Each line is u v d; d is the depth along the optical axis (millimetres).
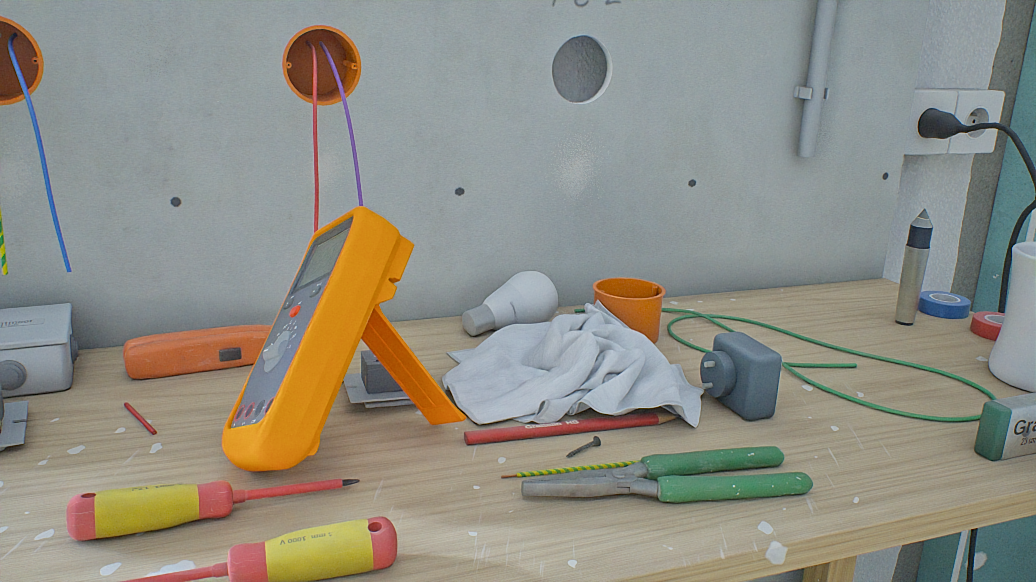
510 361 741
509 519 552
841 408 731
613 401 698
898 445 671
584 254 952
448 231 887
